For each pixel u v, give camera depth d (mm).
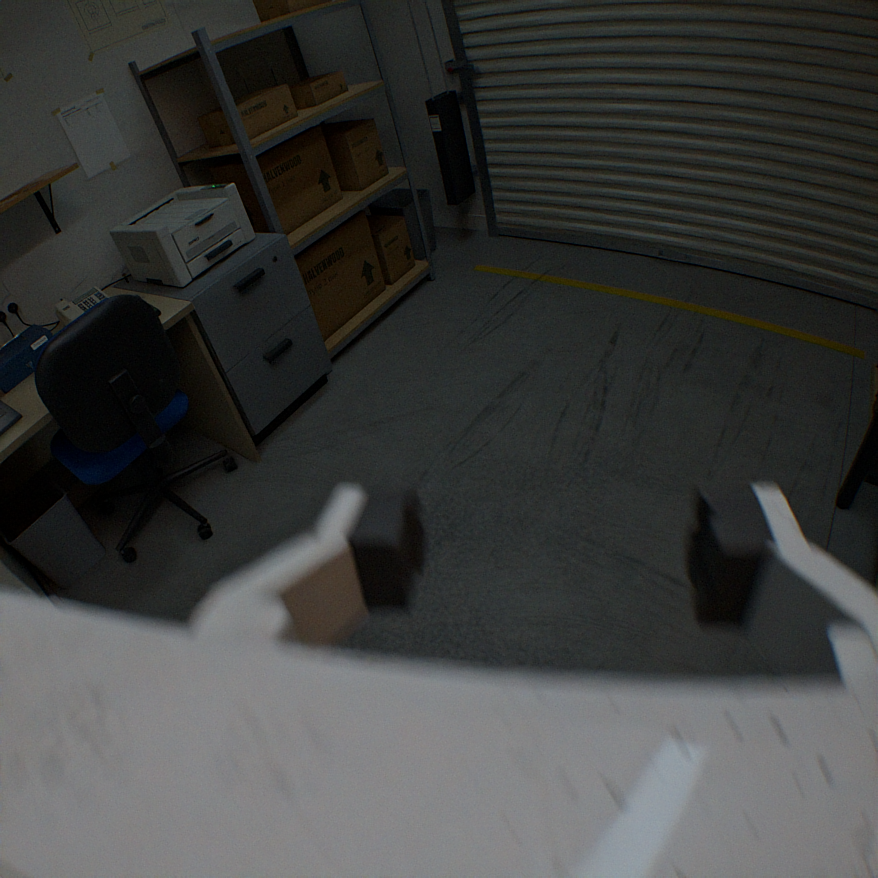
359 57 2580
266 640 77
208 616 85
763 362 1635
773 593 62
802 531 1187
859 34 966
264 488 2105
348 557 95
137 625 77
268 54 2248
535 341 2169
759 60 1349
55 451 1925
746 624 69
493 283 2584
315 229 2165
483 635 1400
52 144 1828
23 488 2079
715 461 1464
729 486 1387
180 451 2459
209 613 85
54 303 2067
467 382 2135
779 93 1367
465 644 1401
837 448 1285
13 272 1917
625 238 2367
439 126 2453
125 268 2214
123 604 1924
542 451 1762
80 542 2040
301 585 90
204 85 2119
